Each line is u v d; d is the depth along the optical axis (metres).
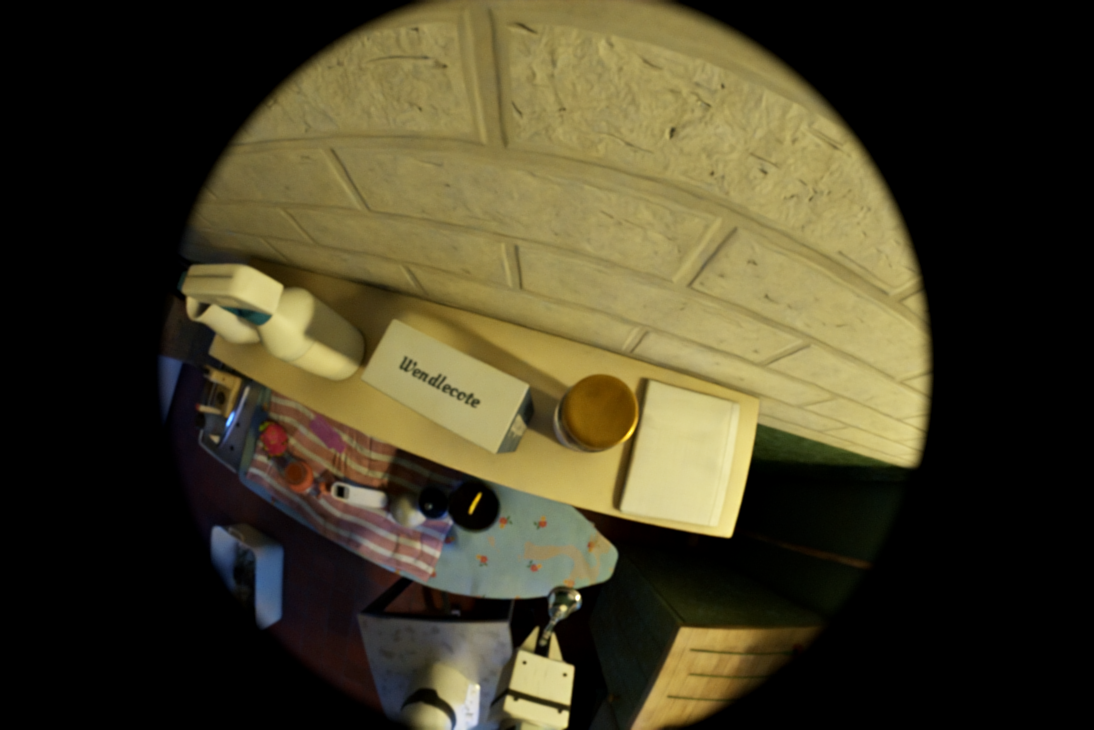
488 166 0.148
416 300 0.367
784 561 0.953
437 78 0.100
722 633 0.581
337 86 0.104
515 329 0.360
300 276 0.375
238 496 1.436
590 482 0.323
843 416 0.309
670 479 0.317
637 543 1.458
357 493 0.660
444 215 0.200
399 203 0.196
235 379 0.706
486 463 0.326
